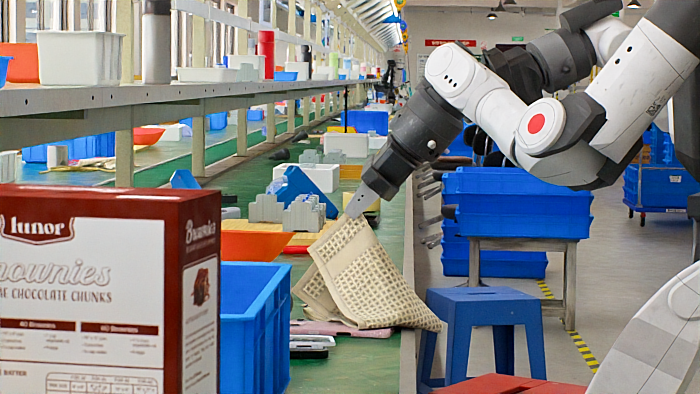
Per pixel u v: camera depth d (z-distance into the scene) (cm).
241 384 134.9
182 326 96.2
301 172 363.8
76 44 266.4
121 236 95.6
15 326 97.5
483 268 825.6
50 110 210.6
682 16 177.9
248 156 634.1
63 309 96.8
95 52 266.3
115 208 95.5
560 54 224.3
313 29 4295.0
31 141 274.1
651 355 204.1
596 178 188.5
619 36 223.4
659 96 180.5
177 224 94.8
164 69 342.5
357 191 213.3
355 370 182.3
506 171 683.0
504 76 223.6
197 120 503.7
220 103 547.4
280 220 344.0
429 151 208.5
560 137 182.4
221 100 550.2
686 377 205.3
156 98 298.7
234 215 365.9
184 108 460.0
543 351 439.7
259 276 170.2
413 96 209.5
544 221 643.3
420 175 1629.7
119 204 95.4
